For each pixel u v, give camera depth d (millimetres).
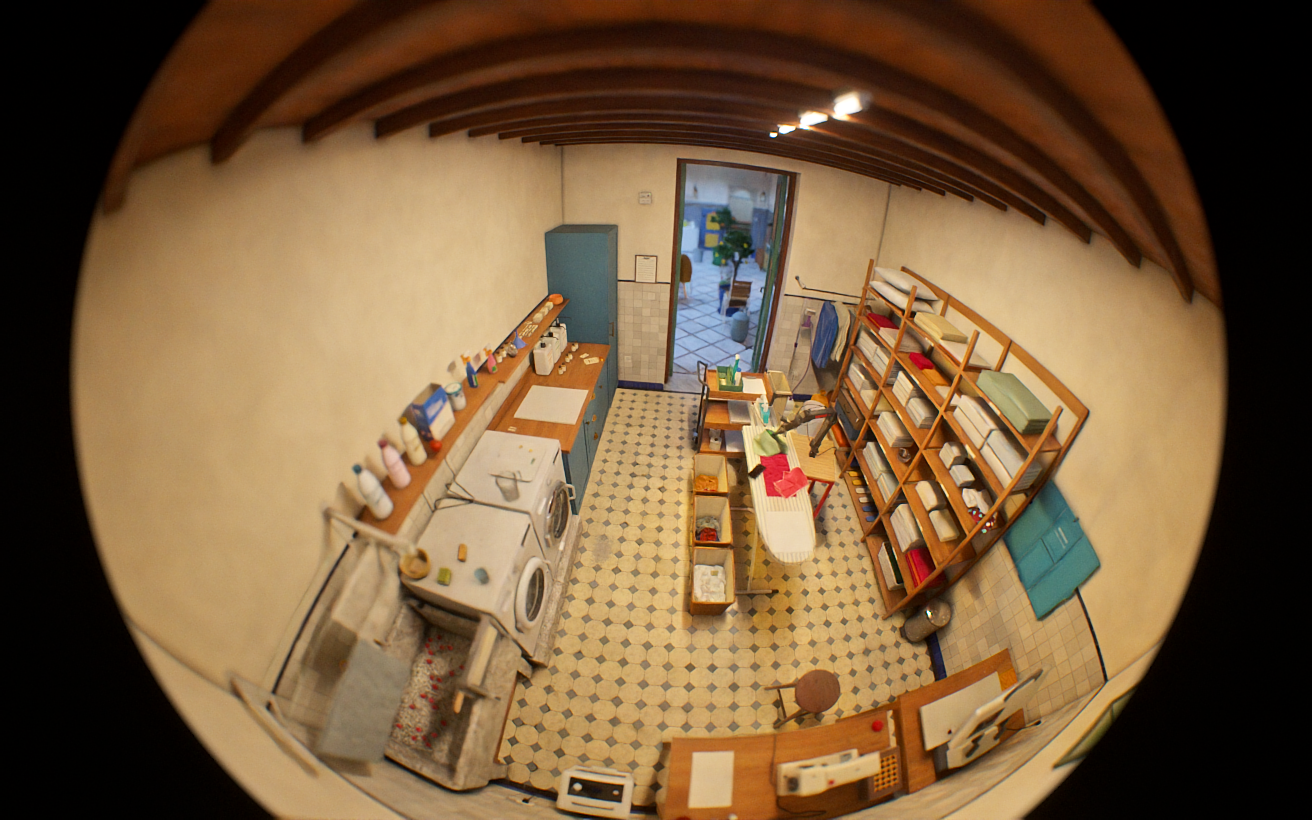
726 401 3571
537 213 2936
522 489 1920
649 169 3286
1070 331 996
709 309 7152
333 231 918
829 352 3585
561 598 2176
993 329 1708
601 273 3357
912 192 2598
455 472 2002
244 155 410
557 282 3440
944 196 2118
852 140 1203
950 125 544
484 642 1120
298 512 800
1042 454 1175
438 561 1439
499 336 2547
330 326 994
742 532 2848
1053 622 665
